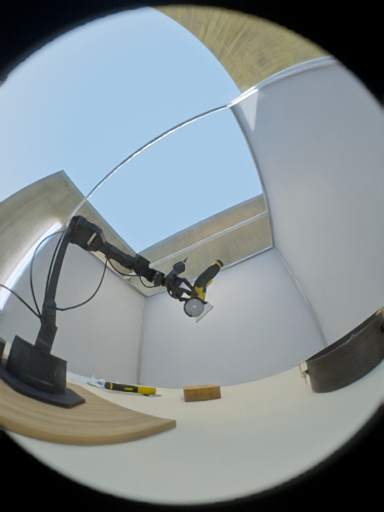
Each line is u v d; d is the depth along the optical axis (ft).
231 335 3.137
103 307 3.702
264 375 2.026
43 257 2.479
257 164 2.479
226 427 0.337
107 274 4.399
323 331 1.760
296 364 1.774
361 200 0.501
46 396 0.217
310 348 1.798
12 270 2.290
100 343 3.010
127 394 1.308
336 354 0.297
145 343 4.228
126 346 3.713
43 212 3.904
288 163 1.460
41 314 0.611
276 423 0.217
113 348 3.278
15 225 2.614
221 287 4.296
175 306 4.730
